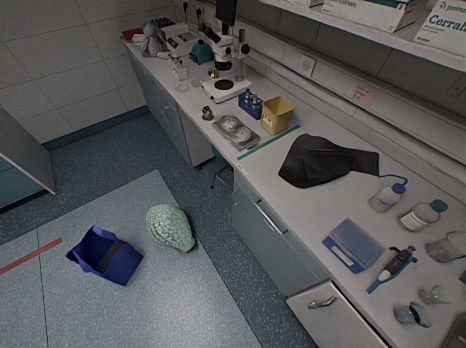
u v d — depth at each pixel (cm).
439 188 81.0
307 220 74.1
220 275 143.8
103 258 152.2
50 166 205.9
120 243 157.4
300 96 118.2
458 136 67.0
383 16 52.9
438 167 79.5
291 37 107.6
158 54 153.6
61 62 178.5
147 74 164.9
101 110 224.2
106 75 204.8
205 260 150.0
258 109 103.1
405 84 76.4
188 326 126.7
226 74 138.8
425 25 46.9
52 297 137.8
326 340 97.8
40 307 134.5
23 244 160.2
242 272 144.6
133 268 143.2
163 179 195.3
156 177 196.9
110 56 196.2
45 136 209.5
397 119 79.5
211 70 131.6
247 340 122.0
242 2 124.9
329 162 88.8
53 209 178.4
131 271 142.1
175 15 204.8
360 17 56.9
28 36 157.4
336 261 65.5
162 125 217.2
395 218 73.8
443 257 65.5
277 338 122.3
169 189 188.4
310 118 108.8
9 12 144.6
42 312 132.8
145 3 184.9
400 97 75.4
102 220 171.0
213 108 116.0
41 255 154.8
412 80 74.2
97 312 132.2
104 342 122.9
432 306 57.7
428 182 82.8
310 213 75.7
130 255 134.9
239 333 124.1
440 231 70.6
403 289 60.4
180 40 153.0
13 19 147.7
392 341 53.6
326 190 81.6
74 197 185.3
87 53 184.7
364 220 73.6
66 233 164.9
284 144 97.6
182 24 168.0
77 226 168.3
